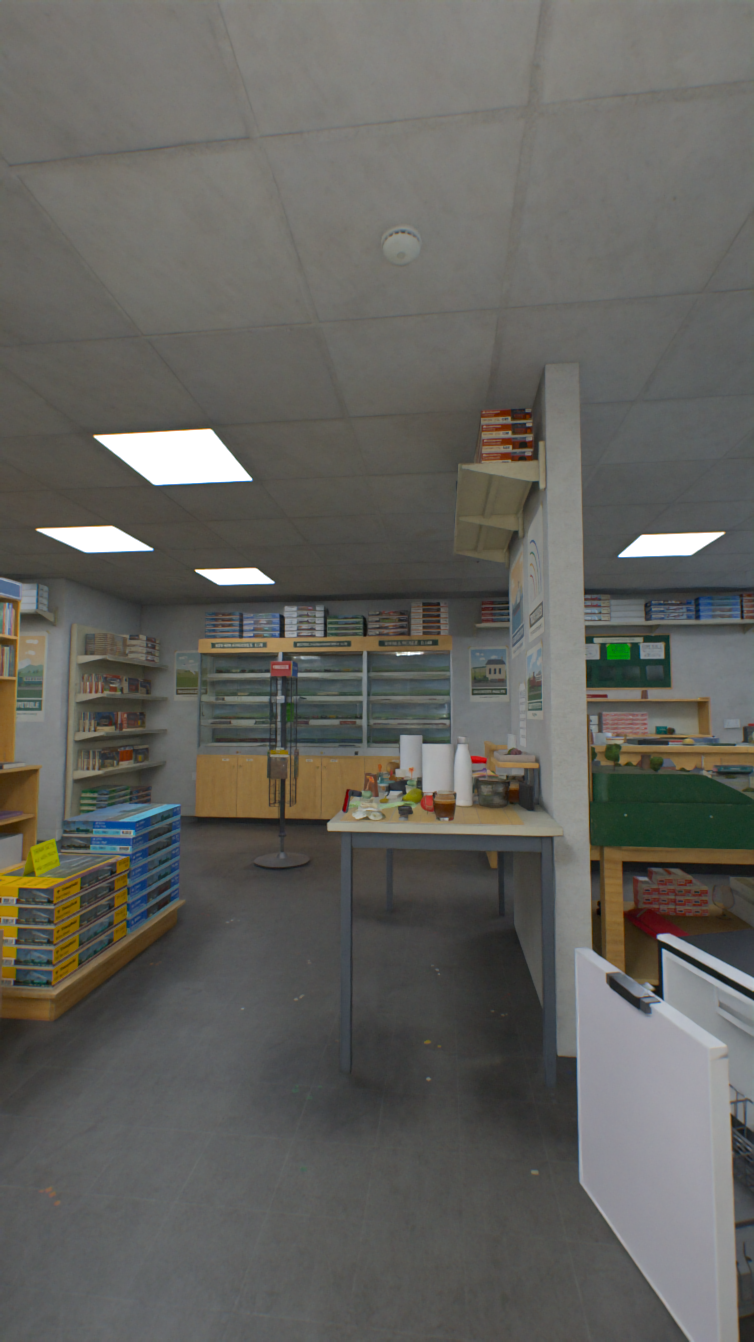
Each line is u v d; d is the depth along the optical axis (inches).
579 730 78.00
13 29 41.70
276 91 45.85
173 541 165.69
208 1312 43.33
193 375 84.41
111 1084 69.96
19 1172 56.55
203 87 45.57
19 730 207.98
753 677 231.36
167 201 55.68
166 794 255.49
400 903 136.58
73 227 58.70
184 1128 62.54
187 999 90.75
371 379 85.37
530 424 84.15
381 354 79.40
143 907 109.74
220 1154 58.85
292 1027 82.65
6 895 85.89
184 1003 89.49
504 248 61.33
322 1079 70.91
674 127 48.66
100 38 42.26
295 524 150.91
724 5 40.27
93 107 47.08
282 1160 58.06
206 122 48.27
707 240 60.27
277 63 43.87
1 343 77.06
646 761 87.11
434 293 67.89
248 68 44.22
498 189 54.42
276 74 44.63
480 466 83.09
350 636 236.39
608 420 97.33
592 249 61.40
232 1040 79.37
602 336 75.63
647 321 72.75
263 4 40.22
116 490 127.91
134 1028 82.39
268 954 107.69
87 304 69.71
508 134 49.24
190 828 225.62
